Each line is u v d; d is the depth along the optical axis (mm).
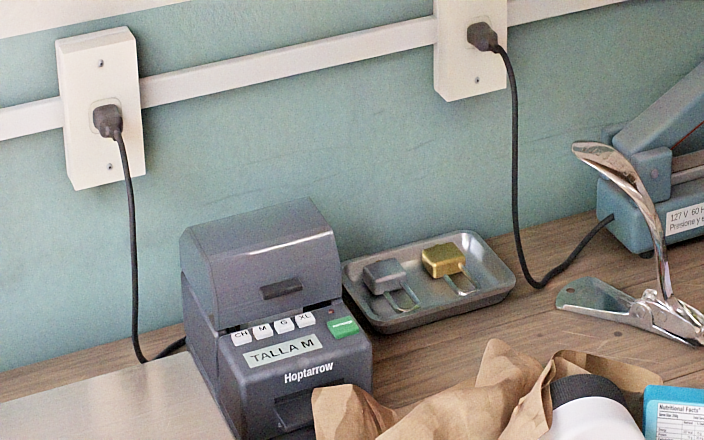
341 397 1352
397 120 1623
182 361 1329
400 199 1655
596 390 1251
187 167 1544
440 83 1607
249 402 1352
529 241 1697
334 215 1629
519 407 1251
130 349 1549
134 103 1460
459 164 1671
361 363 1387
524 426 1224
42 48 1446
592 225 1721
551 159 1717
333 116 1591
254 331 1398
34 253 1508
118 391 1295
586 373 1293
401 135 1630
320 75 1570
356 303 1591
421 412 1324
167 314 1587
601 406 1233
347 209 1633
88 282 1540
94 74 1436
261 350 1378
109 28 1466
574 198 1747
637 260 1656
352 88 1590
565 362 1293
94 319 1556
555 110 1698
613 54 1706
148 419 1261
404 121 1627
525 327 1556
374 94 1602
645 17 1707
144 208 1539
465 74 1595
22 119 1445
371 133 1615
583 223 1725
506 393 1355
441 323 1568
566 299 1592
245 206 1583
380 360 1519
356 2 1560
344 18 1561
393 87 1608
